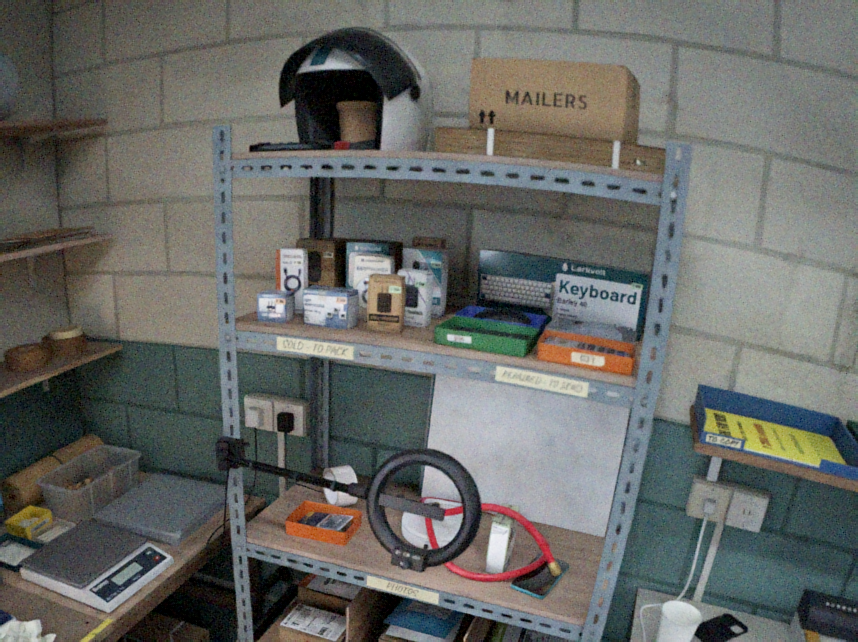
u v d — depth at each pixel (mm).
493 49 1151
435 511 1145
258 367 1752
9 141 1519
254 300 1663
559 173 889
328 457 1779
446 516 1391
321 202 1455
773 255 1124
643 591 1565
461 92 1225
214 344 1773
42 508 1760
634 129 976
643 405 1004
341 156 1009
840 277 1077
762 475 1338
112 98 1528
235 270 1643
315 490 1674
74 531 1629
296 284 1299
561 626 1253
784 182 1043
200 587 2132
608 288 1213
